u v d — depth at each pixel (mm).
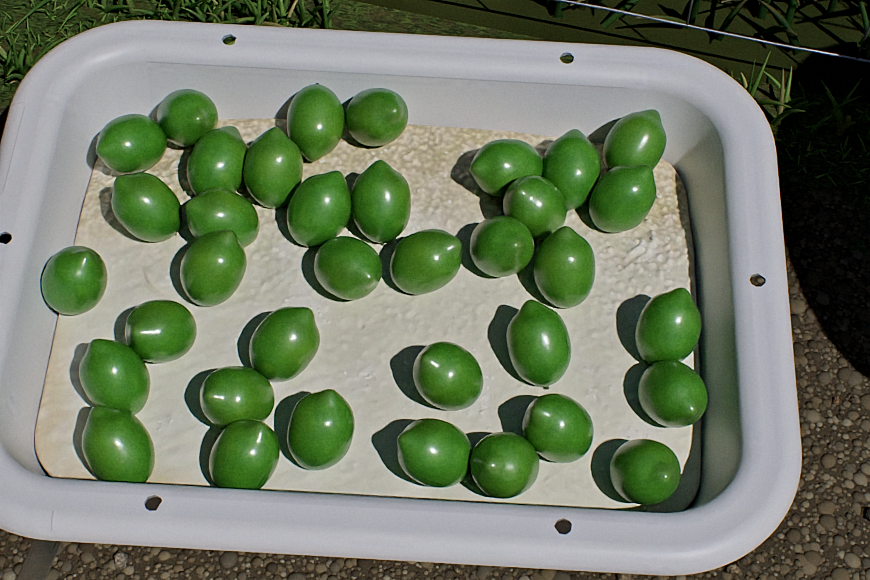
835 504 1188
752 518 1023
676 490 1105
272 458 1055
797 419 1071
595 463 1104
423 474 1053
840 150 1375
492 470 1040
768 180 1175
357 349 1142
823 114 1397
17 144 1175
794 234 1325
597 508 1090
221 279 1130
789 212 1337
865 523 1180
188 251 1138
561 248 1136
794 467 1047
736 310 1117
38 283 1143
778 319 1107
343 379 1129
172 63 1237
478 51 1237
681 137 1249
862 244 1320
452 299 1167
